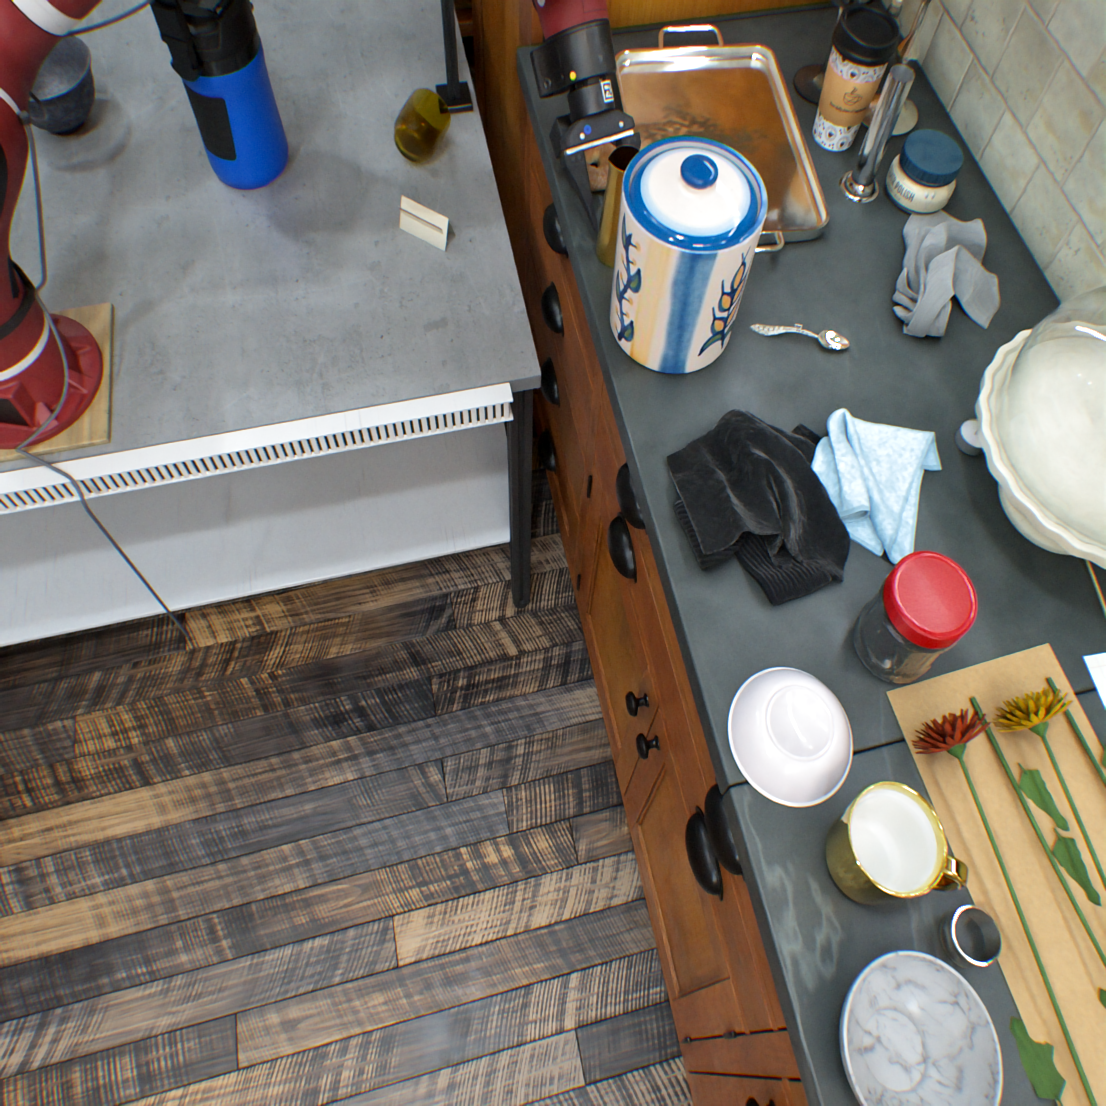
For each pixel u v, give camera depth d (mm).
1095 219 1056
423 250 1352
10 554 1666
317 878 1650
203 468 1196
